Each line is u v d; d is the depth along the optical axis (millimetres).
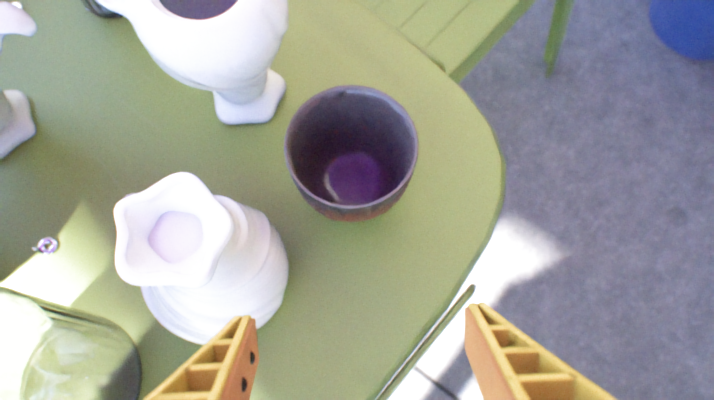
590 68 1220
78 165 386
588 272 1076
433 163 386
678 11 1146
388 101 325
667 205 1118
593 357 1026
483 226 371
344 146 372
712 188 1129
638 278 1072
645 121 1178
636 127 1174
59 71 410
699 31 1141
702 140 1163
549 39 1148
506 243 1096
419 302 354
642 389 1008
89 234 370
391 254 365
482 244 369
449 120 395
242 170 384
